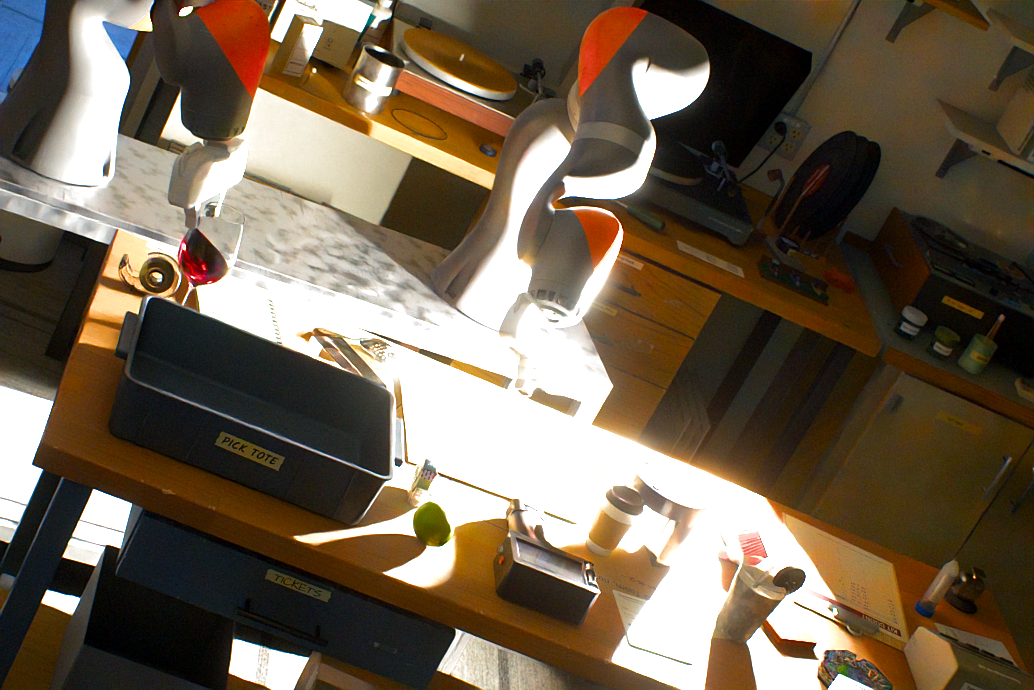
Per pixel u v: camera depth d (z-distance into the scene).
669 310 4.844
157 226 3.735
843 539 3.814
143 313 3.093
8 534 3.967
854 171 5.127
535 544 3.121
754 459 5.623
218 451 2.971
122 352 2.974
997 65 5.309
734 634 3.267
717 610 3.346
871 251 5.407
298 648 4.307
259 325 3.453
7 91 5.047
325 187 5.386
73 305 4.805
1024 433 5.019
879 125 5.368
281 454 2.975
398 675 3.097
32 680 3.469
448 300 4.035
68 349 4.934
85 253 5.345
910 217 5.369
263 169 5.359
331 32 4.708
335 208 5.204
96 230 3.692
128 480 2.891
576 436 3.667
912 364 4.904
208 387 3.200
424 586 2.994
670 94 3.592
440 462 3.337
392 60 4.665
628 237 4.738
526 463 3.475
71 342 4.969
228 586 3.020
